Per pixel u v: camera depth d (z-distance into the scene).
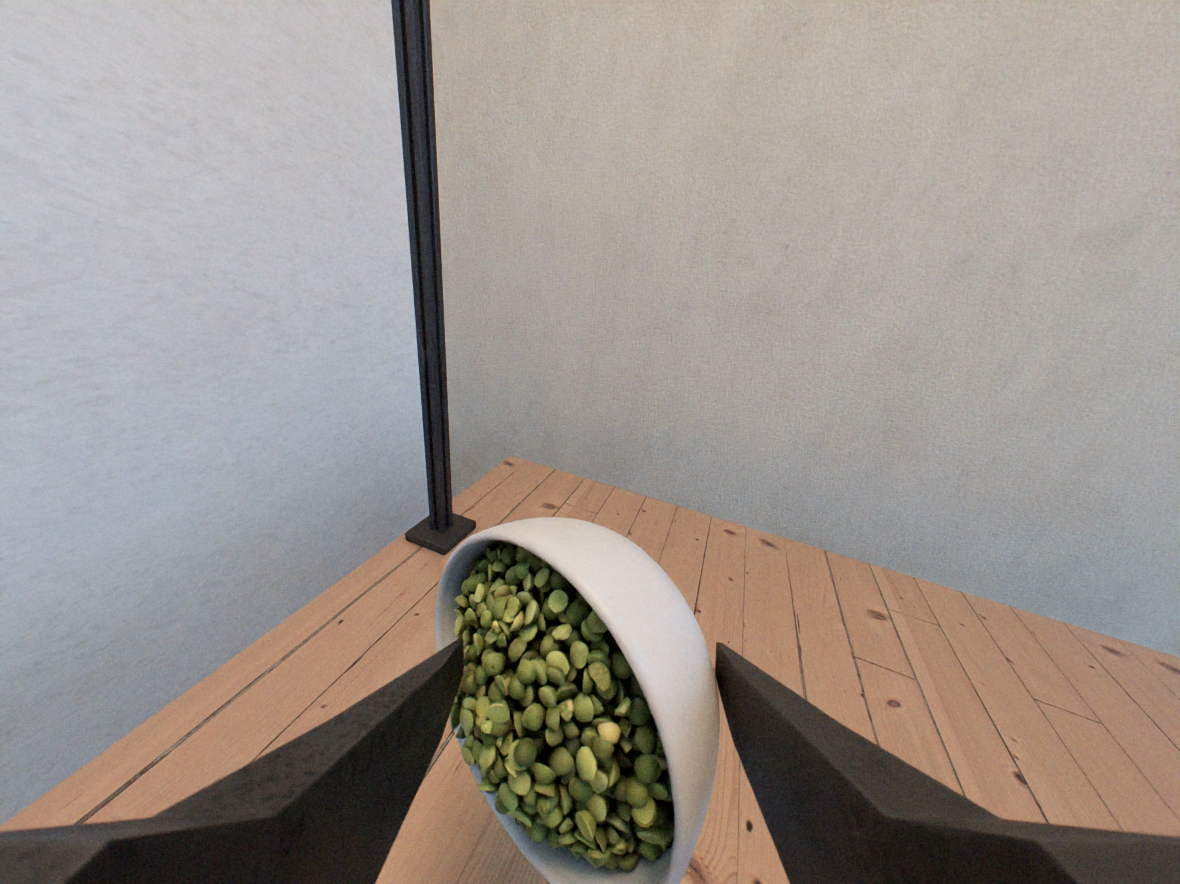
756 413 0.676
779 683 0.088
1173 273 0.465
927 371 0.576
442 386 0.413
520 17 0.588
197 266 0.472
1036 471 0.575
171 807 0.053
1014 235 0.497
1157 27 0.410
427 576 0.427
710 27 0.522
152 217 0.429
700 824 0.084
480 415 0.874
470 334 0.809
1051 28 0.432
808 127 0.525
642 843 0.095
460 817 0.253
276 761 0.062
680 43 0.538
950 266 0.527
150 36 0.399
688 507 0.783
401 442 0.858
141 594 0.496
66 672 0.450
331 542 0.746
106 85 0.381
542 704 0.096
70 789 0.244
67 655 0.447
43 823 0.230
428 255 0.353
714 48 0.528
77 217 0.382
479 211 0.712
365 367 0.726
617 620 0.085
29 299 0.368
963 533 0.636
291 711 0.295
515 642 0.101
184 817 0.051
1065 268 0.493
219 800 0.055
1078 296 0.497
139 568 0.488
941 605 0.484
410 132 0.321
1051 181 0.471
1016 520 0.605
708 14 0.518
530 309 0.746
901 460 0.628
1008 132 0.468
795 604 0.455
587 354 0.740
